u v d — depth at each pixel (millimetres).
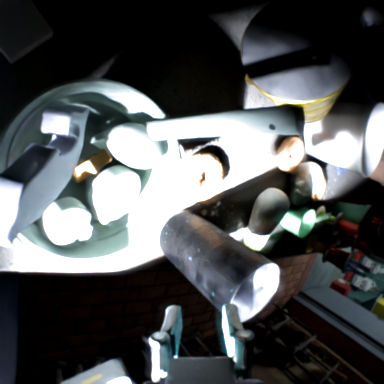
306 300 2860
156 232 438
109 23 289
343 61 235
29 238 190
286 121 134
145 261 444
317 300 2840
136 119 252
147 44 328
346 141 500
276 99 282
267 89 280
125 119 257
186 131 191
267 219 514
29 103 158
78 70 290
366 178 1004
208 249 346
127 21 301
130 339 1581
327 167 731
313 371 1947
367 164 580
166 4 320
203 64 388
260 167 542
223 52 401
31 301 1111
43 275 1116
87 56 290
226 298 290
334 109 534
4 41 216
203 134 183
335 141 526
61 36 264
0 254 298
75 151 205
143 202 277
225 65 411
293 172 596
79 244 237
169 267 482
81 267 376
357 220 745
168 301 1662
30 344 1161
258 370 1860
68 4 255
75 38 274
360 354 2104
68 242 216
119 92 211
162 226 435
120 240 253
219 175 447
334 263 724
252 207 568
